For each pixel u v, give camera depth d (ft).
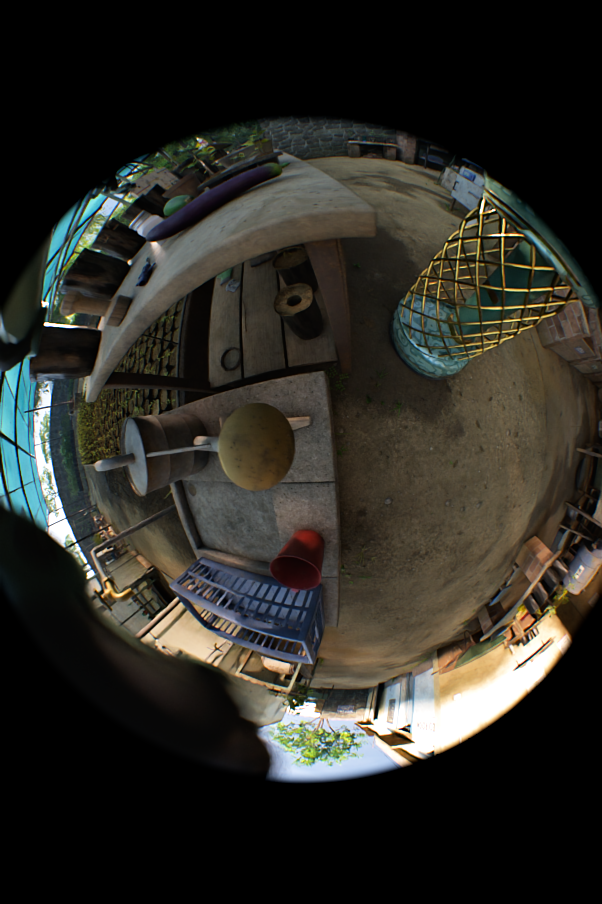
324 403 1.221
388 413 2.461
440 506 2.421
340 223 0.179
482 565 2.163
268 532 1.693
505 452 1.848
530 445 1.504
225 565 1.809
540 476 1.355
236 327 2.122
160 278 0.276
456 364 1.548
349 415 2.611
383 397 2.439
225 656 2.491
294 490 1.389
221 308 2.126
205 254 0.235
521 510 1.691
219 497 1.782
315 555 1.125
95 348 0.491
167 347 2.575
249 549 1.817
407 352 1.890
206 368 2.930
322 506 1.353
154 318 0.429
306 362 1.987
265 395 1.319
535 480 1.459
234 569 1.747
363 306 2.210
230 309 2.094
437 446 2.314
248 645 1.249
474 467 2.140
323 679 6.369
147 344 2.756
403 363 2.248
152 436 0.962
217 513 1.840
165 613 3.253
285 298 1.326
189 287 0.357
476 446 2.080
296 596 1.351
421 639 2.962
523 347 1.107
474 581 2.245
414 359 1.876
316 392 1.222
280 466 0.574
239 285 1.982
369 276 2.027
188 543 4.335
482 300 0.600
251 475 0.509
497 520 2.012
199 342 2.674
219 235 0.202
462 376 1.977
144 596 6.106
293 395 1.266
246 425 0.493
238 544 1.849
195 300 2.293
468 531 2.282
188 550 4.435
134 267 0.348
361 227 0.182
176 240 0.233
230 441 0.470
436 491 2.413
